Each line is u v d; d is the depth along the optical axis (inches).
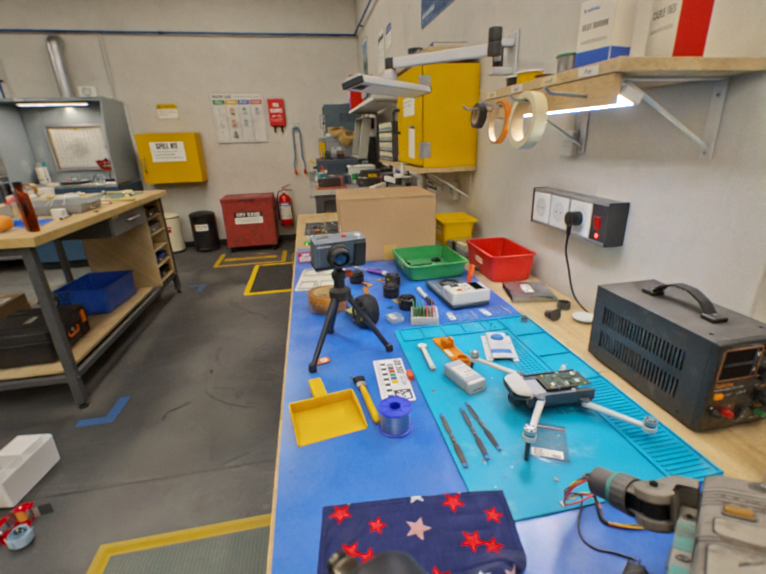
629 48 27.04
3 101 149.41
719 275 28.86
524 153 53.06
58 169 172.90
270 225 185.63
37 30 159.57
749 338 23.15
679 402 25.60
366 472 22.66
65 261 128.85
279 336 105.81
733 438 24.42
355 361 33.99
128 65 170.85
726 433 24.84
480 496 20.72
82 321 90.54
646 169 34.19
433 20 82.49
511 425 25.79
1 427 74.41
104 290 101.06
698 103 29.14
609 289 31.05
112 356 98.34
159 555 50.21
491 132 35.98
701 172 29.43
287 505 20.76
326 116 169.81
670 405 26.30
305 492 21.50
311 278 54.22
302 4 175.60
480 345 35.71
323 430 25.98
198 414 76.31
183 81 176.60
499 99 37.01
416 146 66.90
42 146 169.40
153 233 121.95
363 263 32.76
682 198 31.14
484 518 19.54
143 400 81.01
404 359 34.07
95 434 71.85
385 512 20.14
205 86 178.83
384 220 59.62
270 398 80.40
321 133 194.66
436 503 20.45
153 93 175.94
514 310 42.86
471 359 30.60
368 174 116.79
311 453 24.16
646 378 28.06
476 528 19.16
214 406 78.49
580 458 23.02
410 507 20.37
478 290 43.25
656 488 14.37
